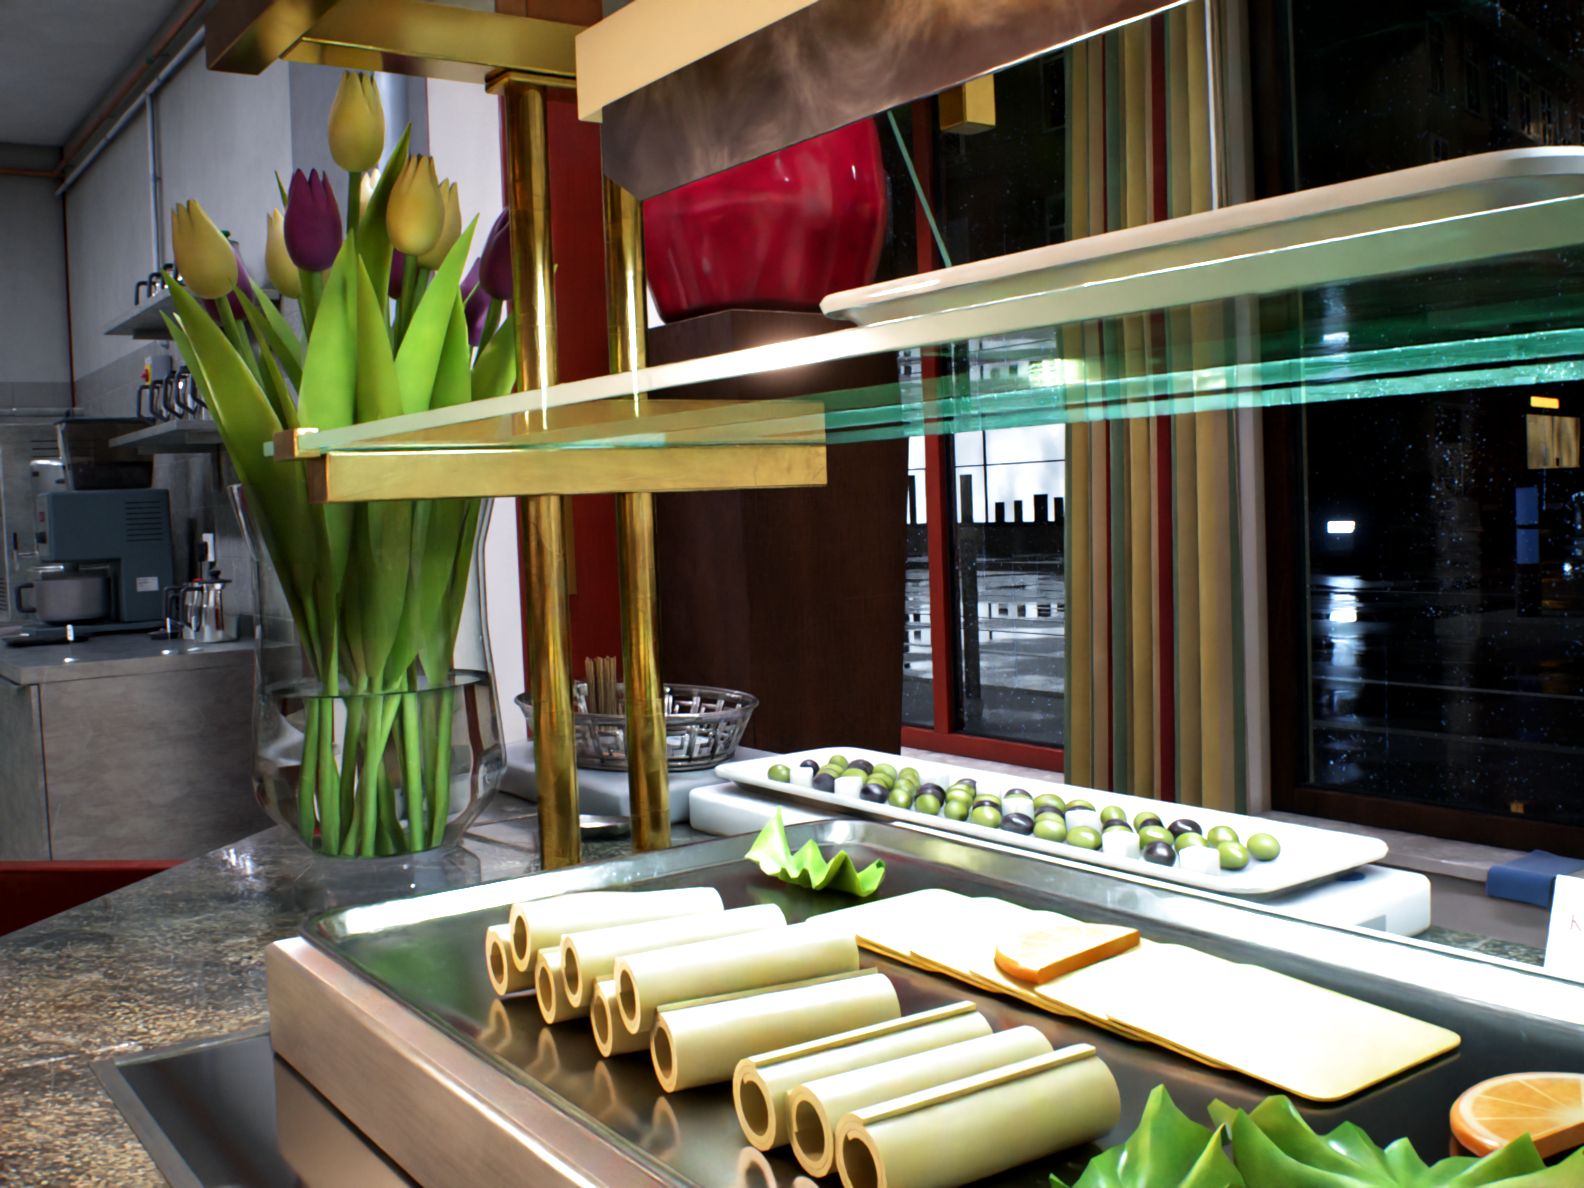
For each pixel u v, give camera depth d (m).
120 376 5.313
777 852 0.772
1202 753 3.229
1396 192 0.309
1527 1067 0.476
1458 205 0.305
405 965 0.641
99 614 4.362
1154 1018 0.519
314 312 0.885
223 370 0.889
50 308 6.001
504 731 2.646
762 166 2.335
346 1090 0.602
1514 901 2.910
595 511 2.620
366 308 0.863
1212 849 0.805
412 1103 0.540
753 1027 0.489
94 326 5.647
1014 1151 0.411
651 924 0.551
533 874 0.751
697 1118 0.468
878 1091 0.424
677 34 0.716
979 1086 0.417
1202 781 3.234
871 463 2.487
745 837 0.821
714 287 2.392
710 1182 0.423
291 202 0.856
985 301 0.424
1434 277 0.340
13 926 1.240
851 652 2.488
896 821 0.970
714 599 2.439
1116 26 0.493
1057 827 0.887
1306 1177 0.393
